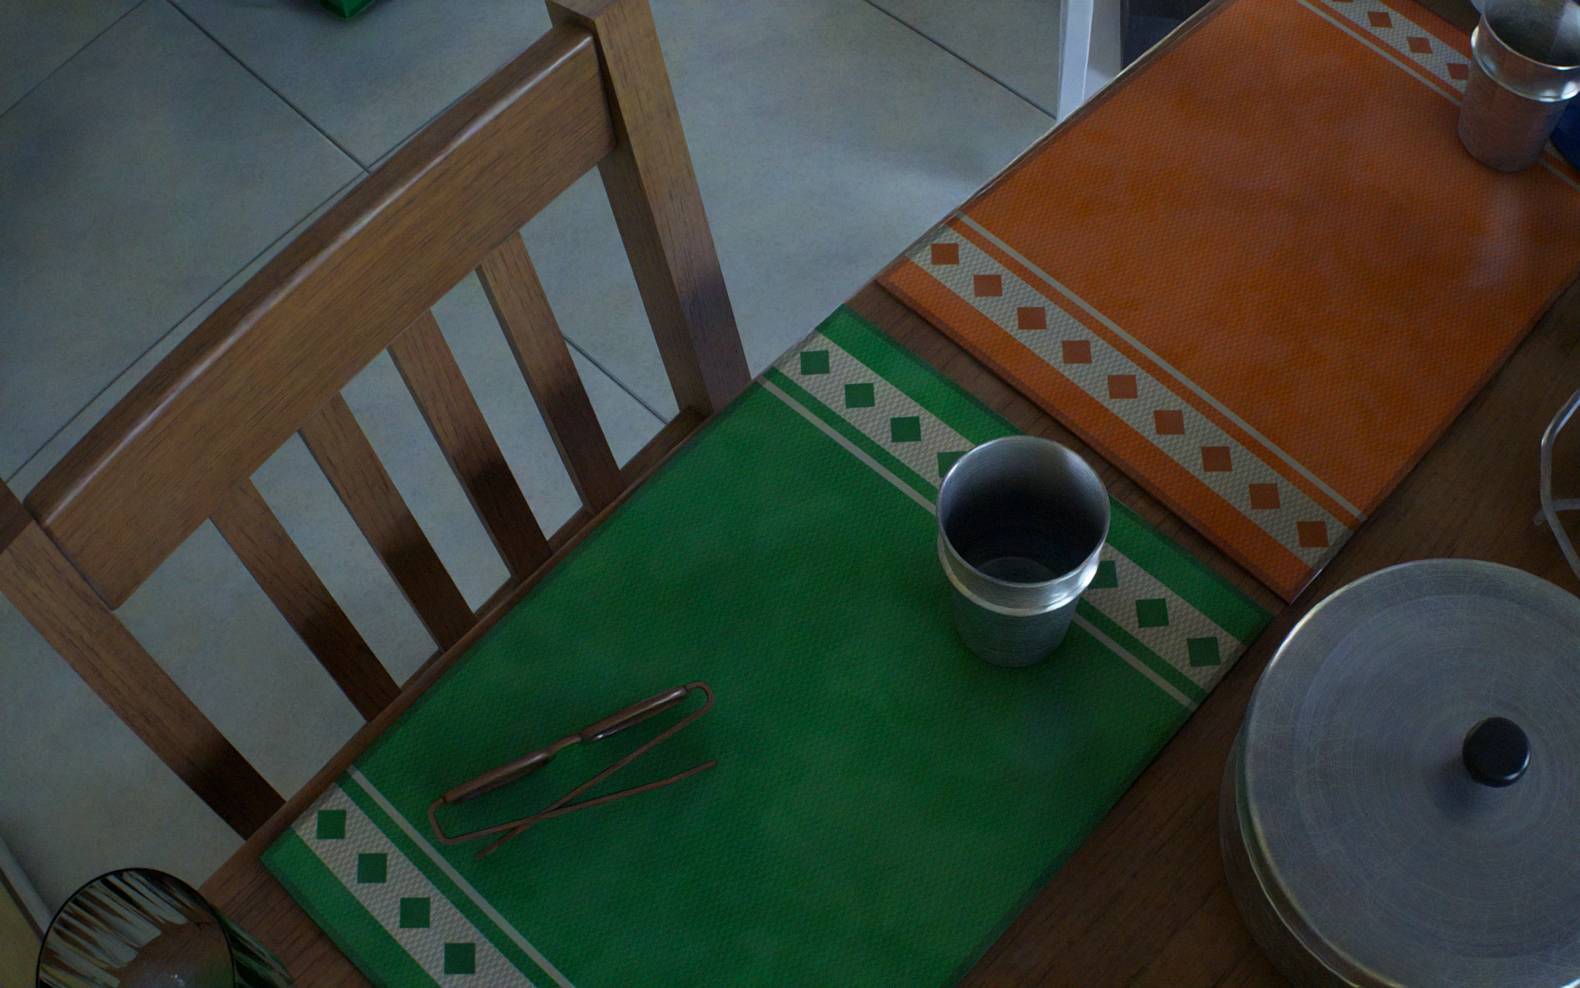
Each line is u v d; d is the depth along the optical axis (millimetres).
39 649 1589
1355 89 914
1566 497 789
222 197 1873
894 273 848
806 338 830
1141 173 880
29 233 1863
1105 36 1767
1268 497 786
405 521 826
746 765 725
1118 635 753
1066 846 707
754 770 724
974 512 719
